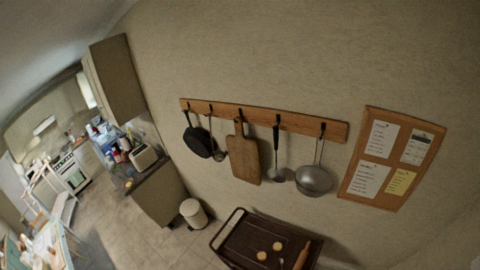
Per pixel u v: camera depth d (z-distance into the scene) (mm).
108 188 2588
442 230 376
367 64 393
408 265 566
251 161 856
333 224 884
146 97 1278
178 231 1858
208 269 1439
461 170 256
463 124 215
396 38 289
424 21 191
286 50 522
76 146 2342
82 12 534
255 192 1141
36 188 1497
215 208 1821
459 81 181
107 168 1626
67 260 740
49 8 236
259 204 1211
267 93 666
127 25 894
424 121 333
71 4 363
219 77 751
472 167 202
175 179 1806
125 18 862
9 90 450
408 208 512
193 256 1574
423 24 199
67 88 2090
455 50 149
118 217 2040
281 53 538
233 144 863
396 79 355
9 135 955
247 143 802
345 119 538
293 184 883
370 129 485
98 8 629
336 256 1089
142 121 1603
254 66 626
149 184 1515
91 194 2464
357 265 1008
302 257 849
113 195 2432
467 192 231
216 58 697
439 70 231
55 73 1552
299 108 624
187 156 1422
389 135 445
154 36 818
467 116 192
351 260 1010
